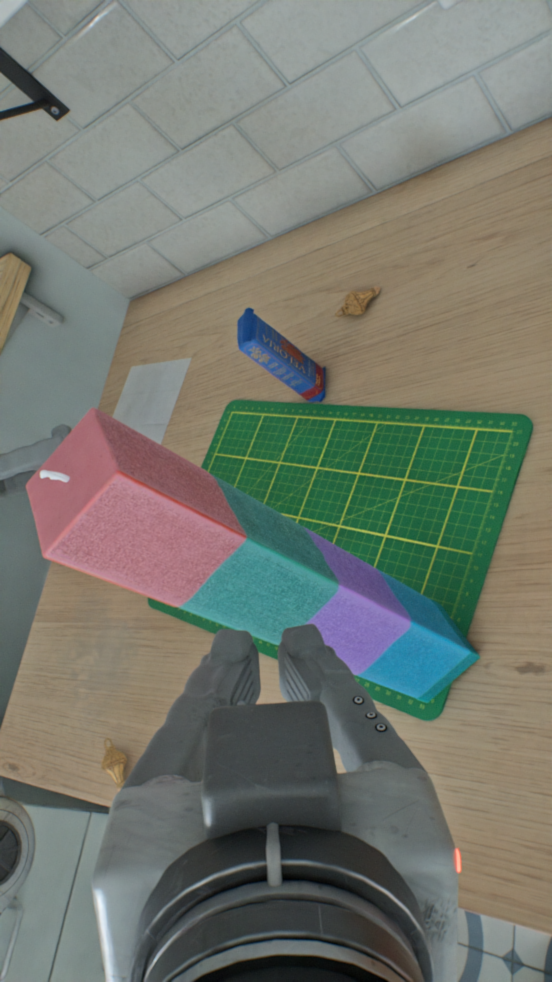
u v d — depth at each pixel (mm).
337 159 753
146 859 174
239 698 274
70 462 315
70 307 1110
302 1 608
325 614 402
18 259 985
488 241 655
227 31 646
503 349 598
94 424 314
